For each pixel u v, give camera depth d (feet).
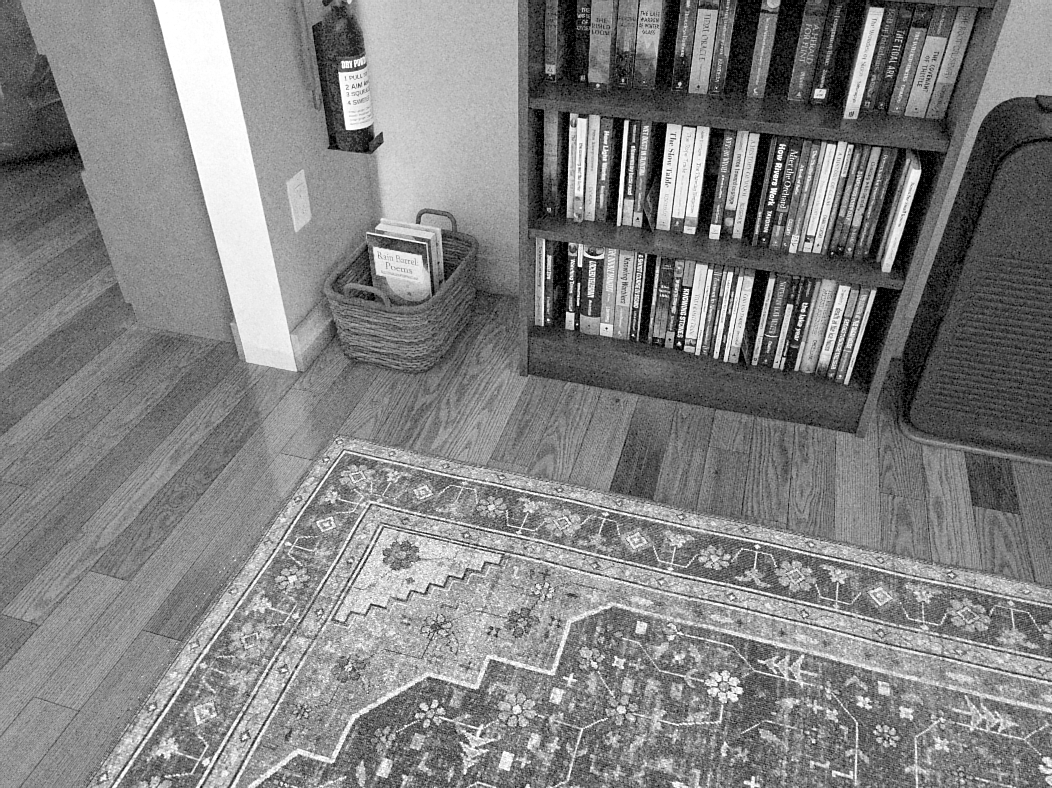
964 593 4.652
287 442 5.690
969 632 4.465
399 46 6.130
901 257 5.174
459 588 4.701
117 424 5.837
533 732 4.033
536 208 5.592
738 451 5.604
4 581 4.777
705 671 4.287
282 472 5.461
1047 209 4.528
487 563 4.839
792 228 5.140
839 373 5.554
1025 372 5.111
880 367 5.328
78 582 4.773
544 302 6.018
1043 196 4.494
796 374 5.662
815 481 5.382
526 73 4.859
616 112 4.855
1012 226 4.633
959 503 5.228
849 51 5.062
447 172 6.637
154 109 5.483
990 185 4.582
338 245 6.569
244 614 4.557
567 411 5.932
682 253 5.269
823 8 4.580
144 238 6.197
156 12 5.057
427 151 6.577
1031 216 4.573
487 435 5.736
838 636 4.448
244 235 5.655
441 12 5.892
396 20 6.021
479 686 4.225
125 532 5.062
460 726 4.058
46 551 4.948
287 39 5.396
